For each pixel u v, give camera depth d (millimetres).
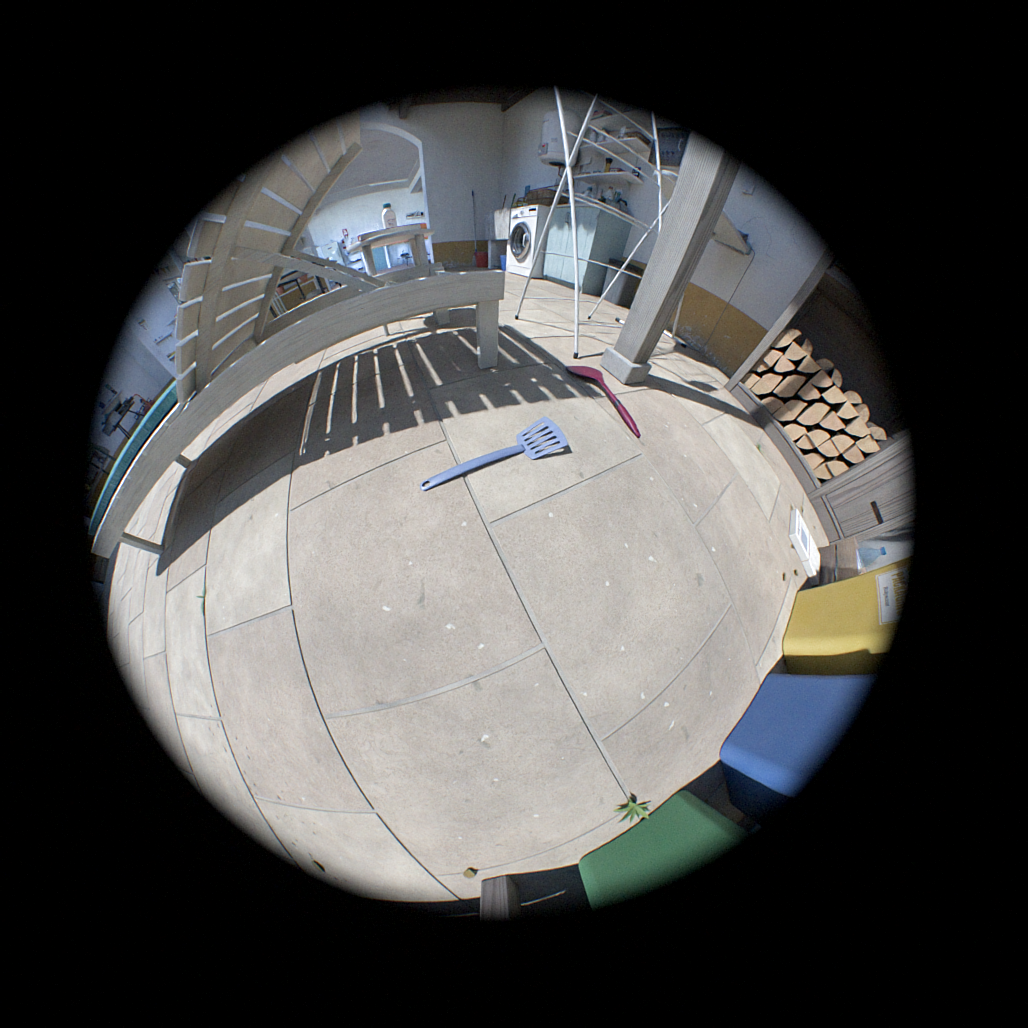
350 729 183
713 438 516
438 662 257
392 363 600
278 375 666
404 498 373
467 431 450
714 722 168
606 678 246
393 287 258
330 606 276
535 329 754
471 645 272
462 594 305
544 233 383
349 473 395
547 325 792
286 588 277
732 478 447
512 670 256
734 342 734
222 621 209
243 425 503
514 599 305
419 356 614
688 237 152
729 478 440
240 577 265
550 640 277
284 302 1452
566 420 479
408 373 563
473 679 251
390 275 489
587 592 310
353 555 320
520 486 392
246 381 216
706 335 900
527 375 562
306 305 408
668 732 182
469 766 176
